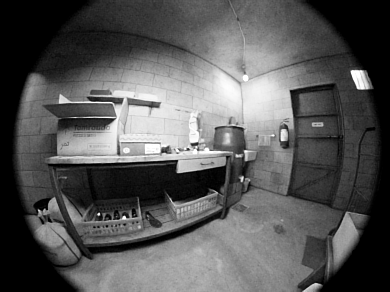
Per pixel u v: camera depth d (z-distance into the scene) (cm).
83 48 41.0
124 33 65.4
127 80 86.8
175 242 69.4
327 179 78.7
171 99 121.0
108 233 44.1
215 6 44.2
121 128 66.7
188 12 53.7
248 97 199.6
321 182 87.1
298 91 111.4
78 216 41.7
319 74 66.8
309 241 37.9
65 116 28.7
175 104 124.8
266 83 157.2
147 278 30.5
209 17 60.5
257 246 57.6
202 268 44.2
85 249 25.6
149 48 92.0
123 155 49.0
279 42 71.1
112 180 87.1
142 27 65.4
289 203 110.4
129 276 27.6
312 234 43.2
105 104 35.4
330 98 66.4
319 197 85.5
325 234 33.0
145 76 97.9
